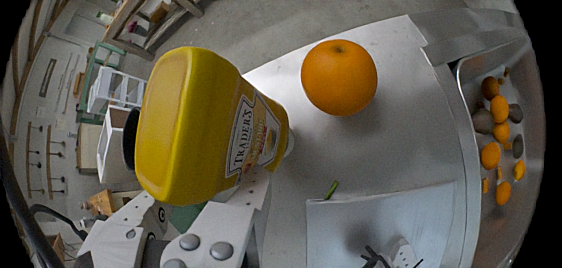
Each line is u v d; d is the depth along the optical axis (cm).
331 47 11.7
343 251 14.1
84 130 166.3
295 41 118.1
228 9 150.3
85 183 164.1
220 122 6.5
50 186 84.7
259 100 10.1
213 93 6.0
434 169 12.3
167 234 25.4
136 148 6.3
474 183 9.1
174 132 5.2
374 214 13.6
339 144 16.7
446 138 12.0
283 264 17.2
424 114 13.4
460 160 10.8
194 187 5.9
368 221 13.7
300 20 118.4
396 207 12.8
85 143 164.2
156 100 6.0
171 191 5.2
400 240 11.7
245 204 6.8
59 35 99.7
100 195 82.4
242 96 8.2
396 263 10.4
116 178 110.2
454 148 11.4
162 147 5.5
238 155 8.6
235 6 147.1
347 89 11.3
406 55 14.4
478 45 8.7
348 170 16.1
